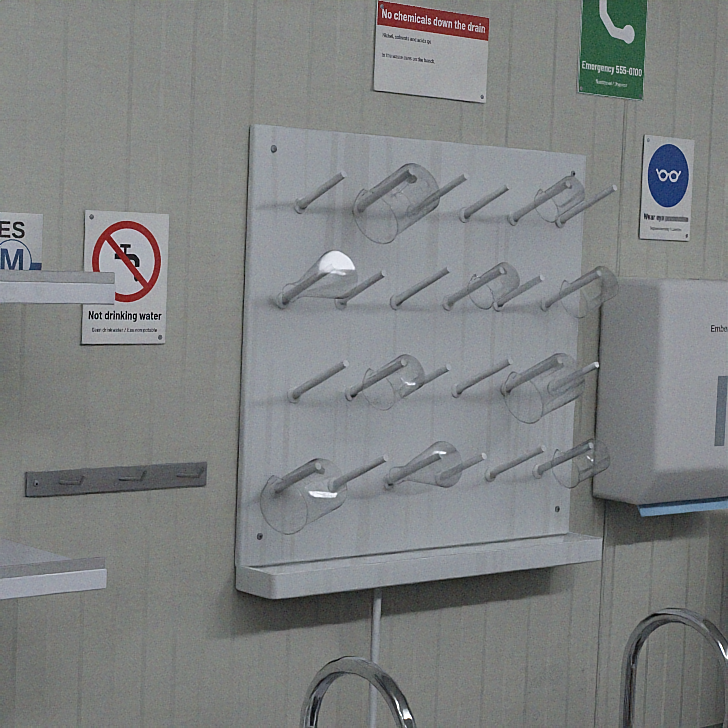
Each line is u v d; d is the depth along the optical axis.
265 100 2.331
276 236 2.340
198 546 2.314
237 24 2.293
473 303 2.578
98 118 2.171
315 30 2.375
